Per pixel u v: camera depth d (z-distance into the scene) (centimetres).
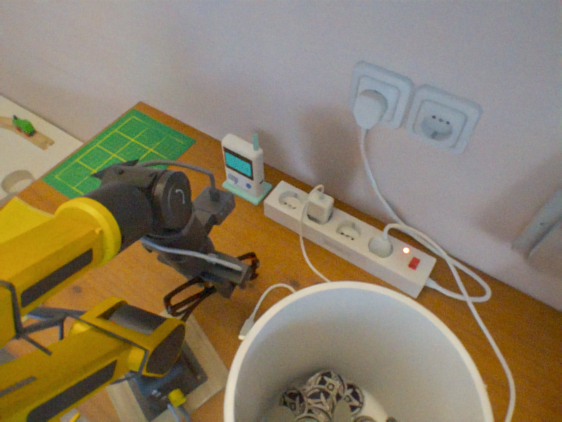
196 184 79.9
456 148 54.9
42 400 31.0
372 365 50.1
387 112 55.9
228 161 73.1
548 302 65.8
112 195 35.5
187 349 59.9
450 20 45.3
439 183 61.8
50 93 120.8
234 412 32.3
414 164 62.0
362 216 75.7
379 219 75.4
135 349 42.6
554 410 56.9
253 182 73.5
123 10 75.9
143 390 49.1
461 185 59.8
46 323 40.3
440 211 65.6
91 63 95.6
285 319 38.9
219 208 52.3
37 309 41.6
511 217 58.6
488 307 65.6
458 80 49.4
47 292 28.9
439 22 46.1
